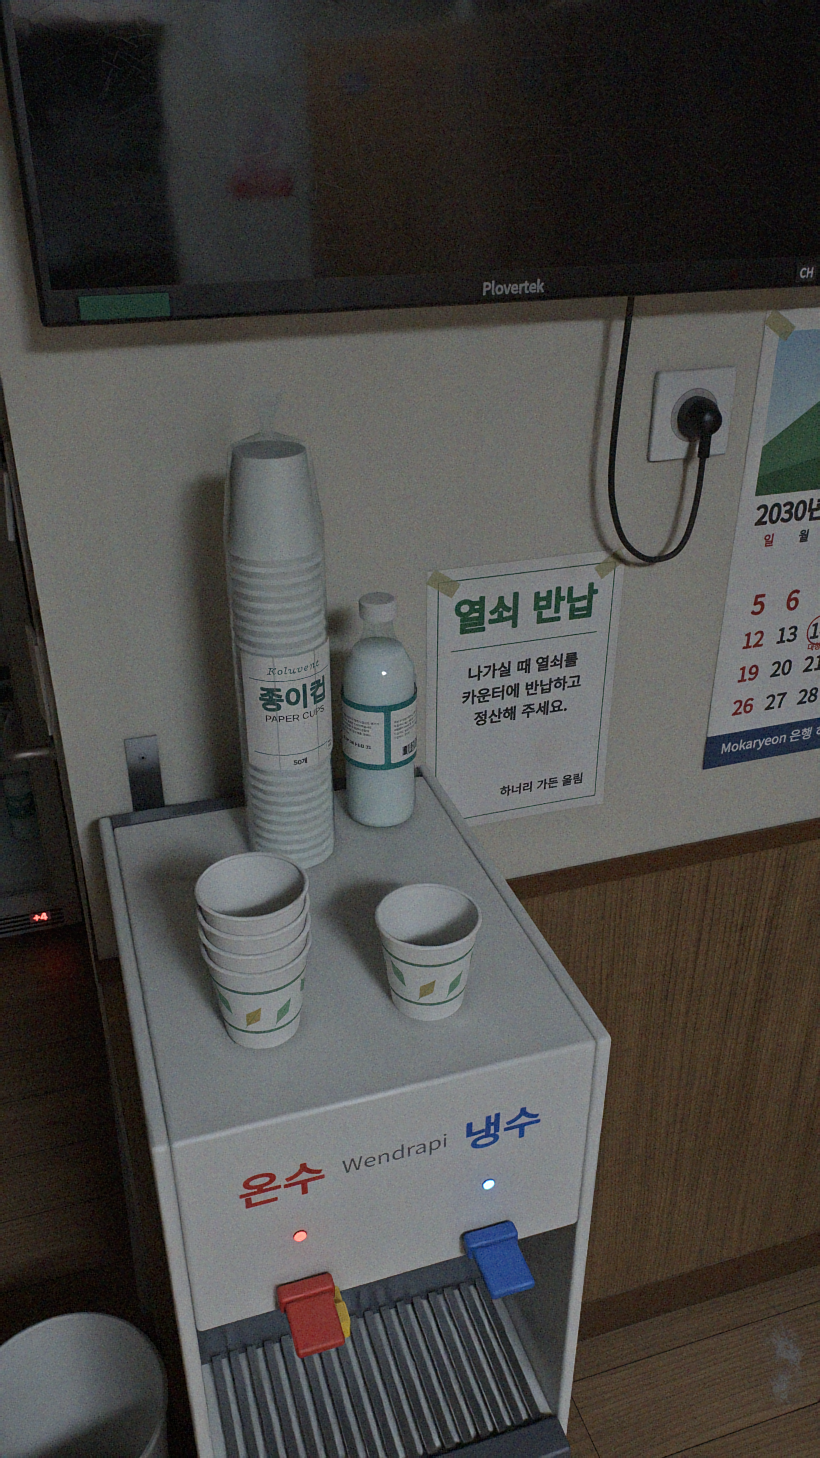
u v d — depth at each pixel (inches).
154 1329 71.07
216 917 28.78
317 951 34.71
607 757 49.83
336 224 33.52
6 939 104.28
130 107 30.57
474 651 45.19
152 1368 58.28
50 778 95.35
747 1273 72.62
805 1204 71.17
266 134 31.87
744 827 54.40
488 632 44.98
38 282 31.88
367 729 38.53
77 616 39.64
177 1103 29.46
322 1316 31.11
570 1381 38.99
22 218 33.60
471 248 35.04
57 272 31.85
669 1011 58.76
